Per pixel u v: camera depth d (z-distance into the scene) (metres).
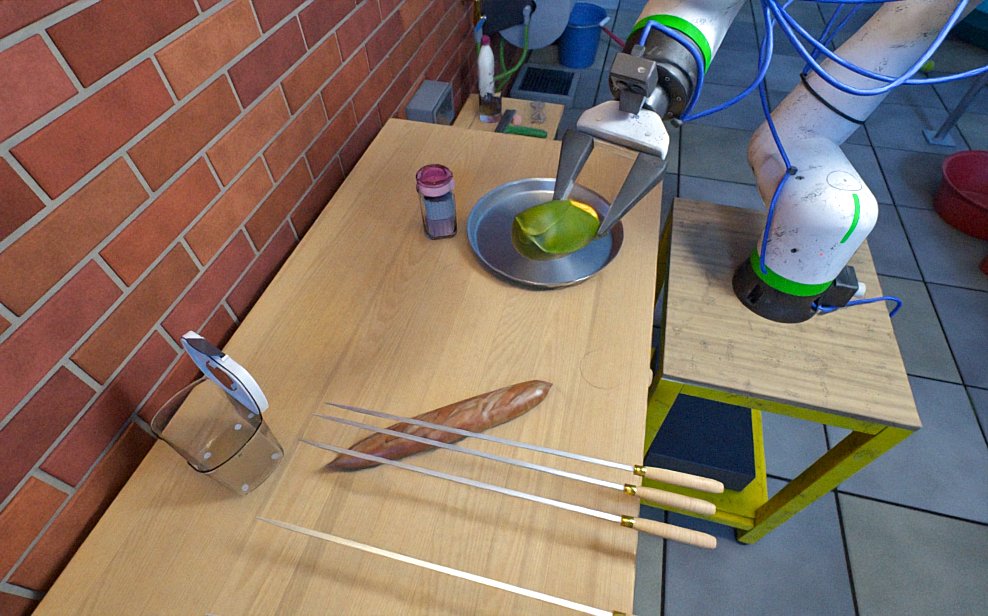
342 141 1.156
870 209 0.731
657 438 1.239
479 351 0.817
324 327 0.848
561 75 2.823
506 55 2.559
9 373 0.558
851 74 0.778
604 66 3.006
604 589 0.600
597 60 3.053
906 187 2.268
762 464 1.313
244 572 0.612
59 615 0.584
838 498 1.399
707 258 1.003
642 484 1.268
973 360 1.680
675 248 1.021
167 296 0.750
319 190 1.100
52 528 0.641
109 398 0.686
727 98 2.765
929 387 1.614
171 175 0.719
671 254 1.010
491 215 1.027
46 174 0.557
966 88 2.834
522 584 0.604
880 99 0.796
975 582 1.261
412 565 0.617
